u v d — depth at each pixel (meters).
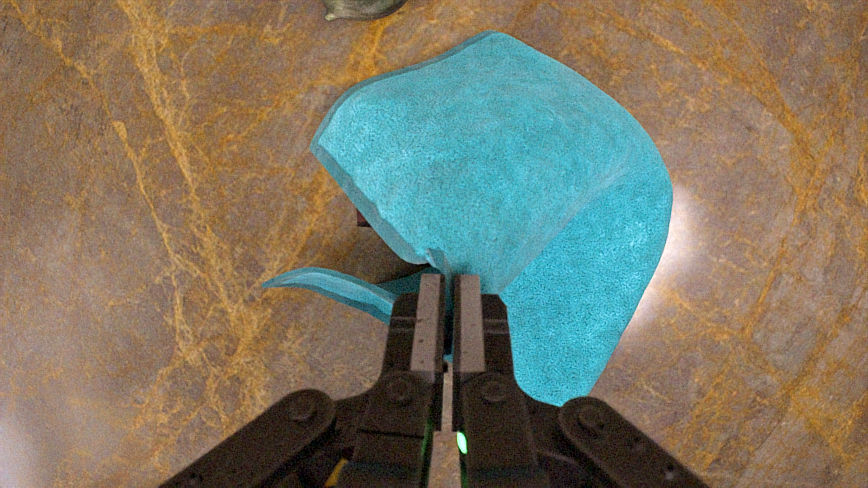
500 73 0.189
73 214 0.257
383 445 0.080
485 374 0.094
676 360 0.231
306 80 0.233
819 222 0.214
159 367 0.263
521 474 0.070
